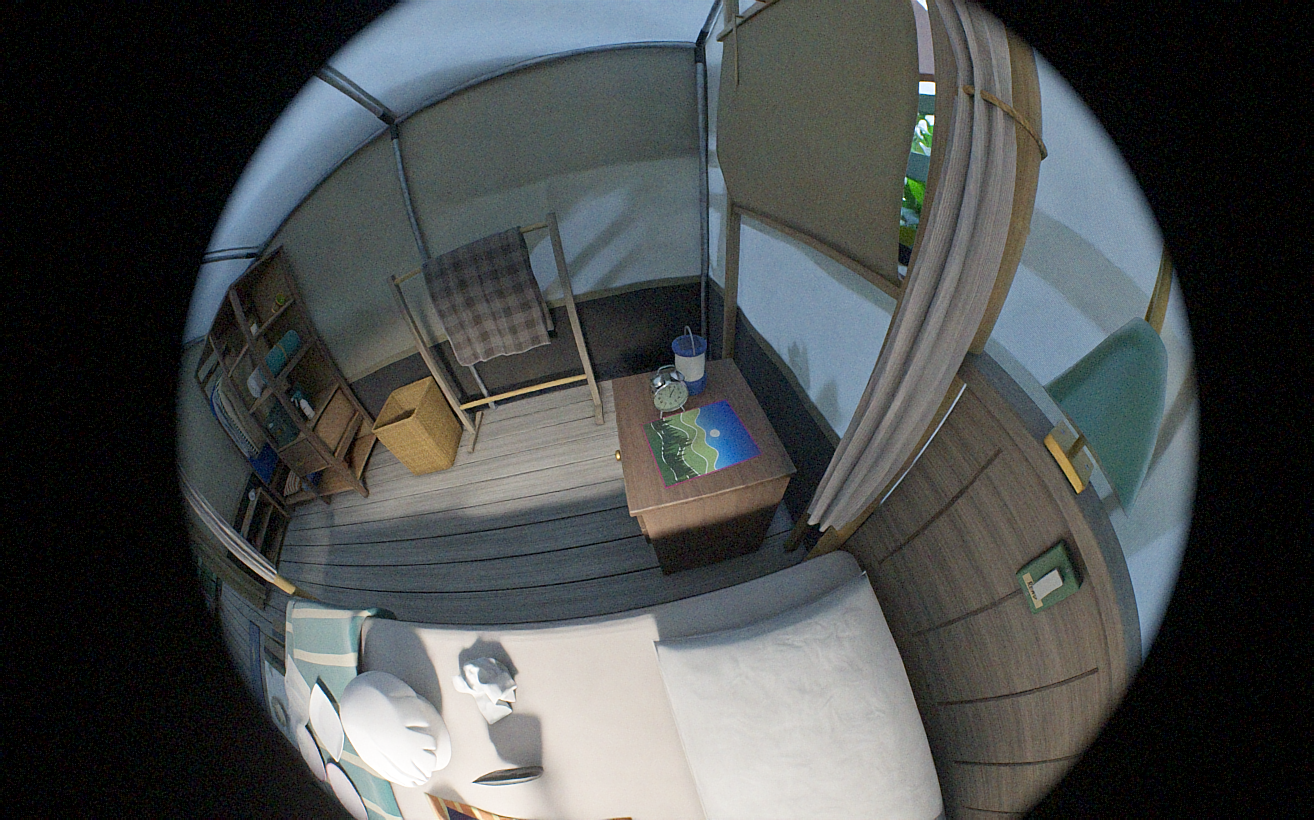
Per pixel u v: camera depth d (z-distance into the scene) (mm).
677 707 334
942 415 332
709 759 261
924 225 300
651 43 580
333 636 322
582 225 1203
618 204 1173
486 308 1116
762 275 971
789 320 896
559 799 238
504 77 547
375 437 1455
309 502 1161
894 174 283
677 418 843
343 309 929
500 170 884
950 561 327
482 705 341
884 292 488
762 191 657
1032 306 208
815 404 847
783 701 304
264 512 741
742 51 397
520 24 291
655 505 671
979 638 244
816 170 430
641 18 433
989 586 247
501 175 903
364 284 926
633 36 543
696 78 755
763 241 894
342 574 891
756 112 487
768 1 196
